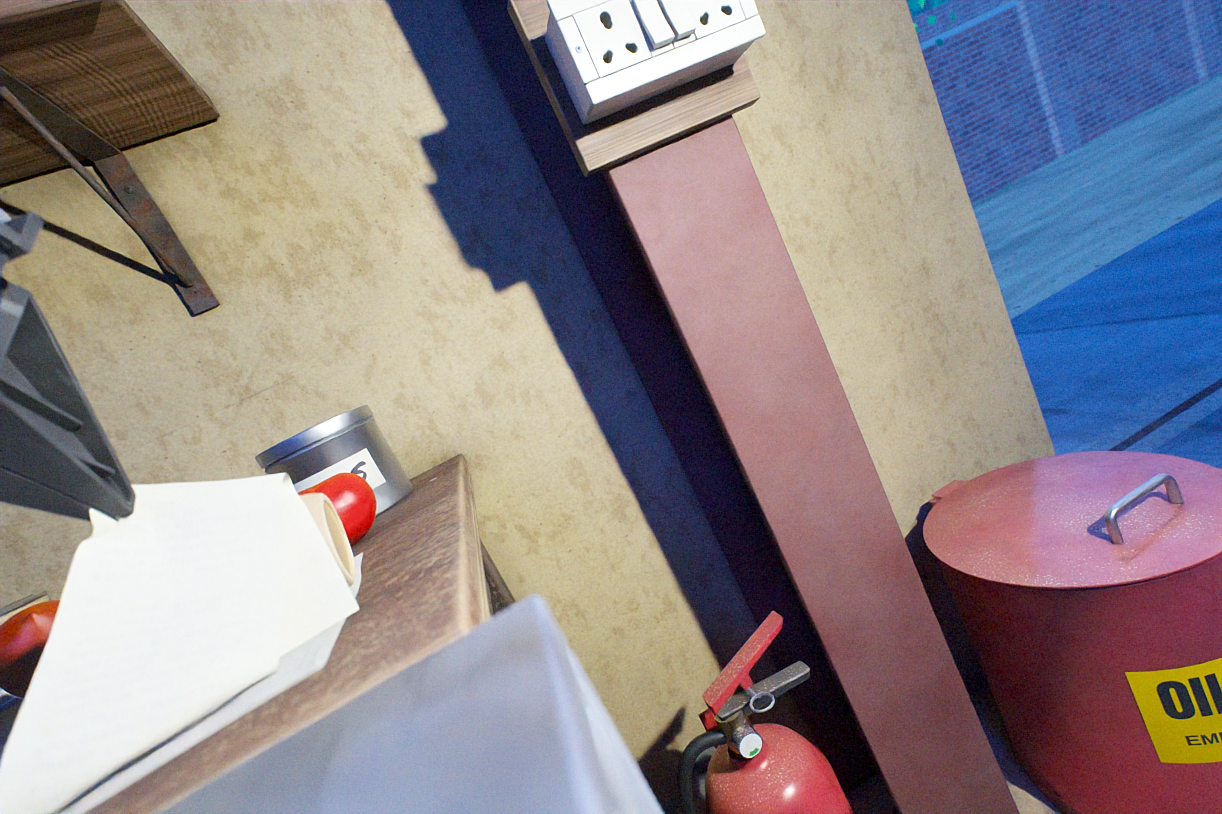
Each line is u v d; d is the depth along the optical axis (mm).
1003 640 695
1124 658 607
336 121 666
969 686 982
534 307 742
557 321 751
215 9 629
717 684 585
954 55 8181
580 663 792
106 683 209
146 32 492
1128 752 647
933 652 689
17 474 217
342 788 95
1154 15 9058
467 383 726
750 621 859
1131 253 2860
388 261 691
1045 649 652
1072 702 660
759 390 603
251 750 175
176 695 210
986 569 670
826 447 630
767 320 600
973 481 854
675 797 846
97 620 225
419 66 686
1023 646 673
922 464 924
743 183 582
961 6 11081
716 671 850
